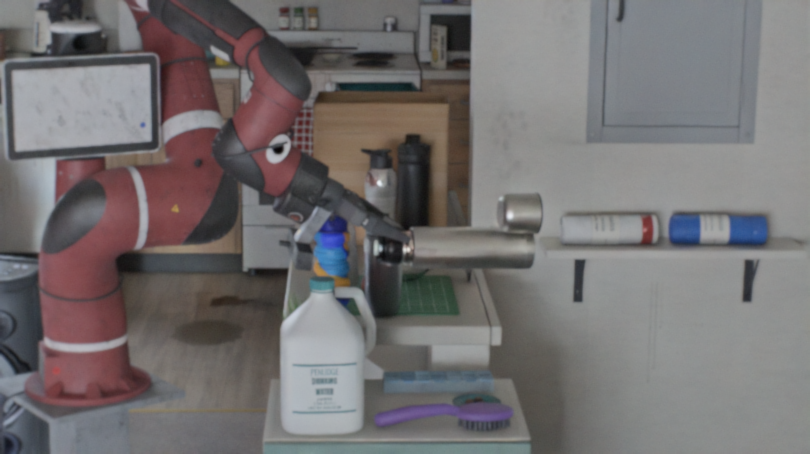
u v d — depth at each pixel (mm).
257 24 2520
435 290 3350
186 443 5072
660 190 3573
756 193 3582
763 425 3702
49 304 2642
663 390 3675
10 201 6963
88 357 2655
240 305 6634
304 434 2795
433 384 3077
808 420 3704
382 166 3502
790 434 3709
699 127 3541
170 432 5167
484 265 2628
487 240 2616
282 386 2807
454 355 3157
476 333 3107
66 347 2654
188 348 6049
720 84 3516
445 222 3729
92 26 2581
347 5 7438
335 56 7214
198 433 5161
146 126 2663
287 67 2471
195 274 7116
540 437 3688
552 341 3640
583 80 3513
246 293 6816
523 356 3645
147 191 2570
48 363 2657
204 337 6183
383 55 7264
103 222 2547
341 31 7400
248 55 2486
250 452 5002
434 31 6926
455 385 3047
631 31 3483
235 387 5611
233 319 6433
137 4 2736
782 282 3629
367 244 3543
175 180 2601
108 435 2720
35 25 7105
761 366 3671
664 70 3504
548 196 3566
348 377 2779
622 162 3556
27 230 6994
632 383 3668
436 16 7020
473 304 3259
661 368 3663
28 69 2553
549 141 3540
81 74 2595
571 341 3641
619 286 3617
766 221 3507
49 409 2616
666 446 3705
